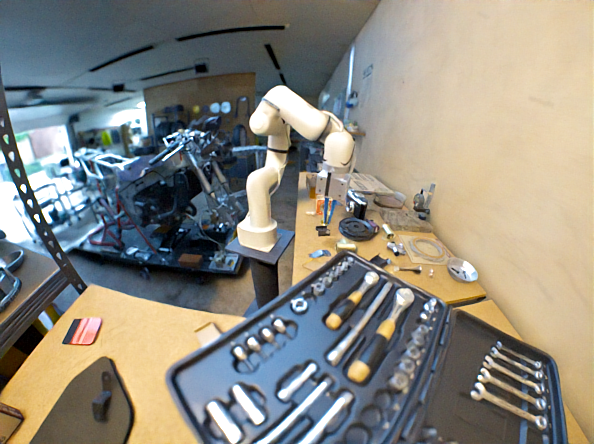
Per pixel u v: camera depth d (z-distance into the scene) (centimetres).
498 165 39.8
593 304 11.9
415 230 69.9
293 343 28.5
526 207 31.2
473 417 14.7
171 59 212.5
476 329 28.6
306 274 48.1
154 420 14.8
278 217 262.1
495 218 41.8
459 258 51.2
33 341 22.9
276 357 26.0
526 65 22.6
